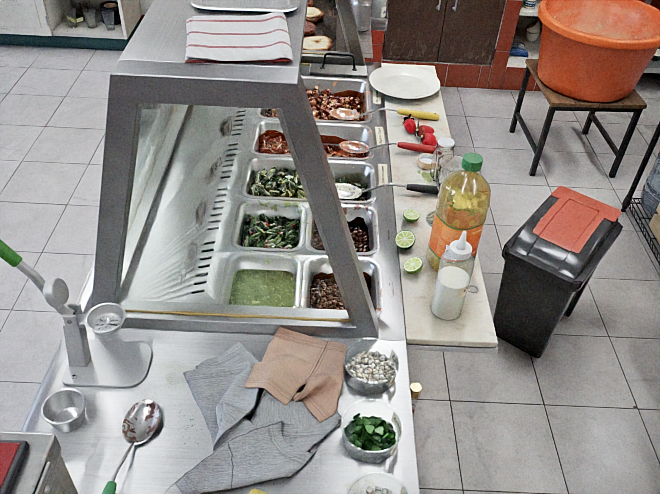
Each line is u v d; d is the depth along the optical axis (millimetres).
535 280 2144
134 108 887
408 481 991
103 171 958
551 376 2309
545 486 1989
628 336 2468
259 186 1566
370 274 1364
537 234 2137
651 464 2062
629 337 2466
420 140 1698
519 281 2195
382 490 966
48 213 2868
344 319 1189
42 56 4002
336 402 1077
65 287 1020
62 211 2882
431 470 2013
